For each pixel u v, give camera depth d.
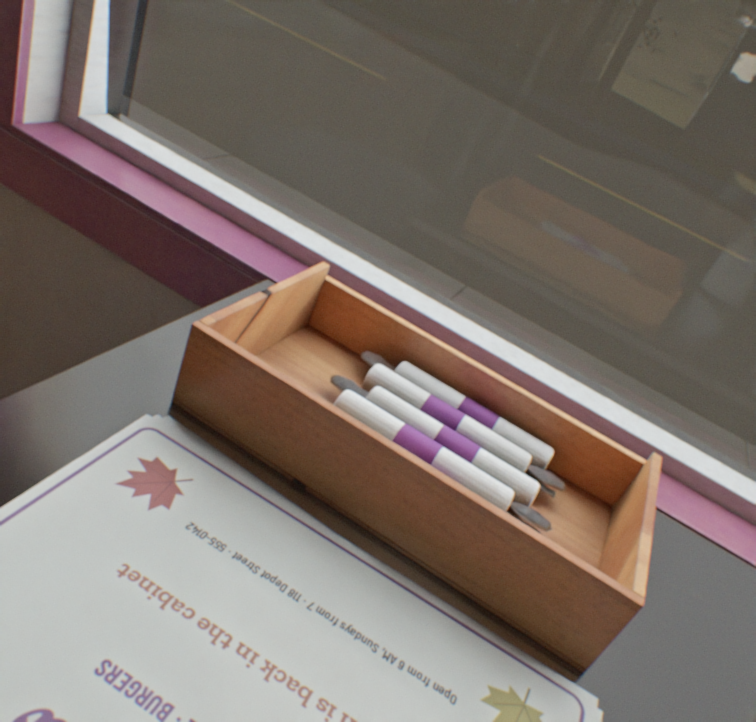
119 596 0.362
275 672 0.360
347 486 0.465
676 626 0.510
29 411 0.448
